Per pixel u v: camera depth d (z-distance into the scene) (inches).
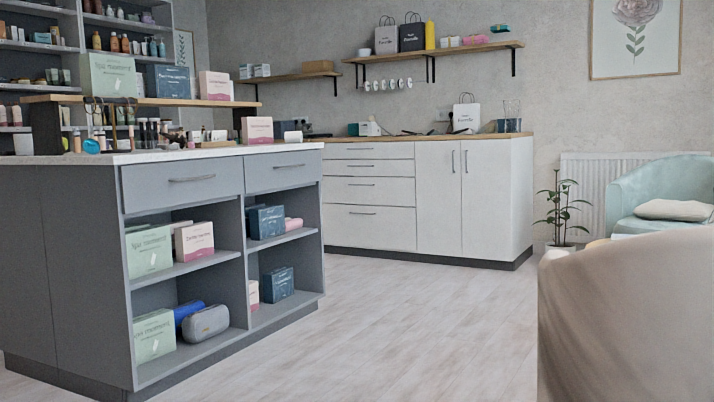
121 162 70.54
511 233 136.95
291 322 107.88
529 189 152.31
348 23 179.85
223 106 110.06
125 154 73.66
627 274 41.86
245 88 204.97
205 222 90.65
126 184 71.32
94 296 76.09
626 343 42.48
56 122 78.55
